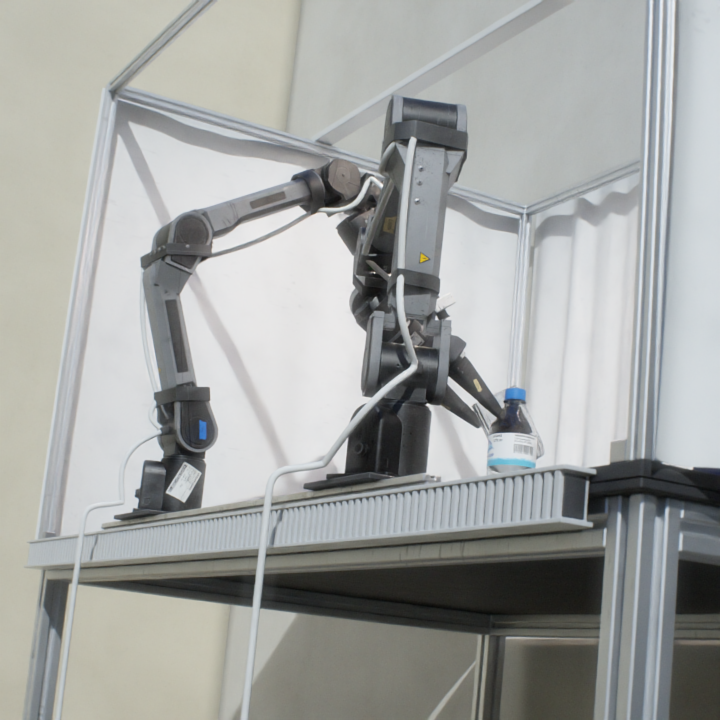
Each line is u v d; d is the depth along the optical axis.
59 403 2.295
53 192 3.835
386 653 3.102
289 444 2.541
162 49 2.239
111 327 2.403
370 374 1.413
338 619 3.330
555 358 2.728
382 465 1.373
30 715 2.155
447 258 2.763
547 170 2.913
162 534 1.685
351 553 1.345
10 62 3.830
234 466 2.465
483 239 2.834
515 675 2.661
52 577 2.179
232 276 2.531
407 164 1.442
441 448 2.691
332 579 2.102
